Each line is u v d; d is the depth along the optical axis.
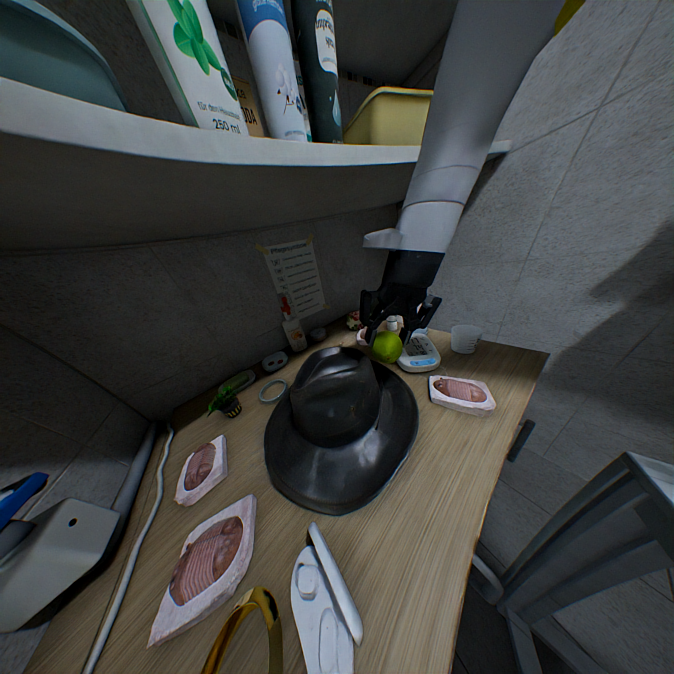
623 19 0.461
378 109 0.315
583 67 0.492
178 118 0.405
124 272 0.410
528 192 0.591
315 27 0.253
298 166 0.227
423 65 0.649
